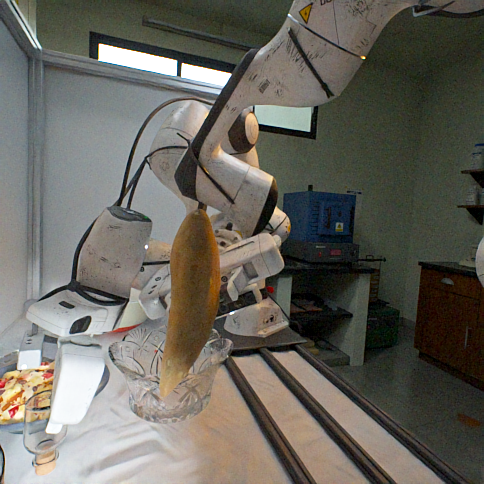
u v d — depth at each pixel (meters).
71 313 0.403
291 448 0.504
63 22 2.243
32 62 1.100
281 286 2.217
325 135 3.038
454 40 2.673
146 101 1.276
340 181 3.140
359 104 3.138
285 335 0.970
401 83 3.290
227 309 0.448
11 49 0.944
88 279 0.437
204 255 0.338
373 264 3.369
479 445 1.669
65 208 1.209
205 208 0.604
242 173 0.509
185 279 0.324
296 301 2.730
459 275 2.342
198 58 2.581
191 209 0.590
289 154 2.927
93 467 0.471
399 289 3.523
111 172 1.254
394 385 2.238
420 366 2.562
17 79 0.999
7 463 0.469
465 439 1.710
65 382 0.379
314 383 0.747
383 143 3.278
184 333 0.309
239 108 0.436
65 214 1.210
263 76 0.394
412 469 0.501
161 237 1.343
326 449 0.534
